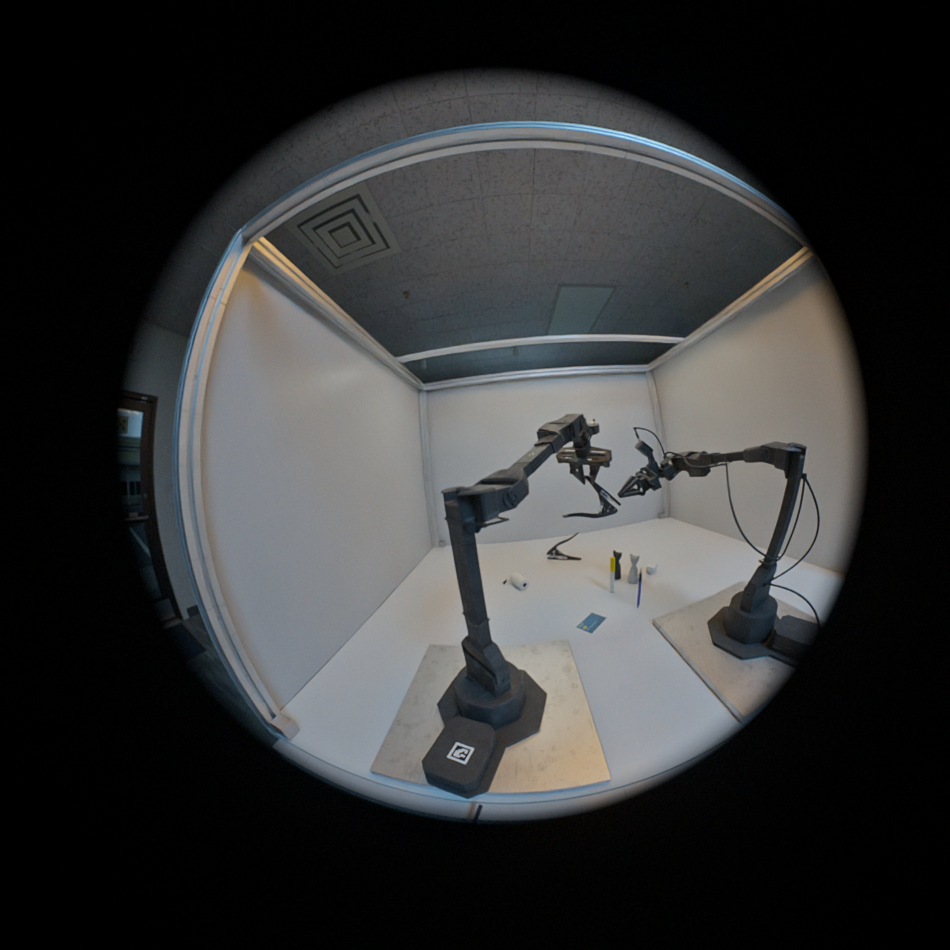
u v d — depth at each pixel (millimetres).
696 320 2122
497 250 1369
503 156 658
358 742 178
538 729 222
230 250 186
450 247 1296
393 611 661
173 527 886
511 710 247
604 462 536
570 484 1352
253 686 152
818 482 315
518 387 1410
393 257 1288
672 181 618
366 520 734
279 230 730
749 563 499
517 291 1869
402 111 343
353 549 630
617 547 1015
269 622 273
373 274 1404
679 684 236
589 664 378
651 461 586
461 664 415
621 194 820
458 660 429
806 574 274
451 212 1006
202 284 707
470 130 162
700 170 149
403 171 674
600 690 296
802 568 306
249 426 329
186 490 167
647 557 833
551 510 1350
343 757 136
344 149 445
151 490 725
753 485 622
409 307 1913
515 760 168
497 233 1212
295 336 450
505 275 1649
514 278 1692
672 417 1188
